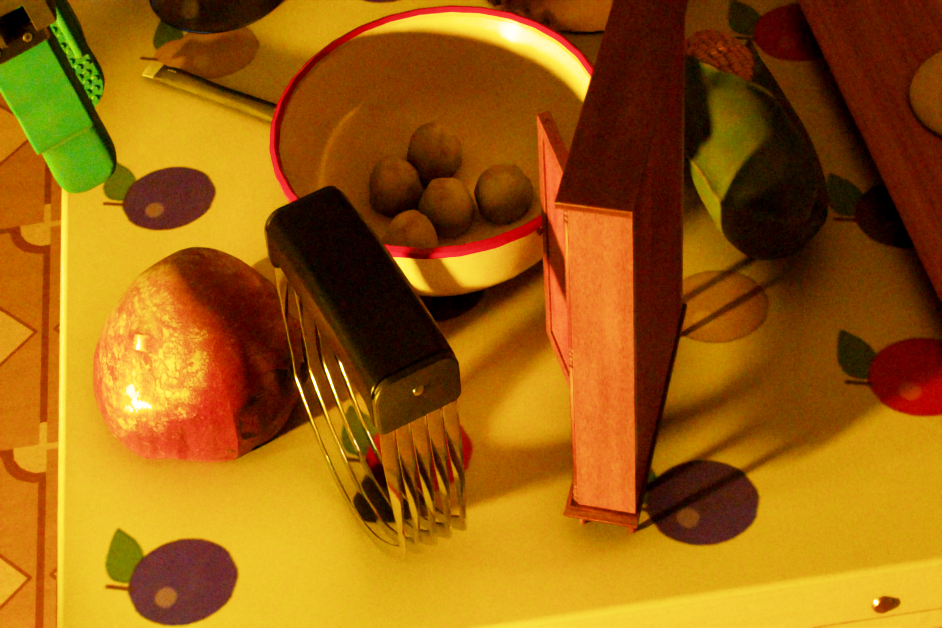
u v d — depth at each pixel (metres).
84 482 1.025
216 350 0.997
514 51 1.125
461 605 0.949
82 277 1.119
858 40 1.156
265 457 1.021
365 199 1.125
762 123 1.038
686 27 1.192
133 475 1.024
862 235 1.069
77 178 0.932
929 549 0.938
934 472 0.965
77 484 1.024
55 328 2.233
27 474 2.103
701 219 1.091
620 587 0.945
